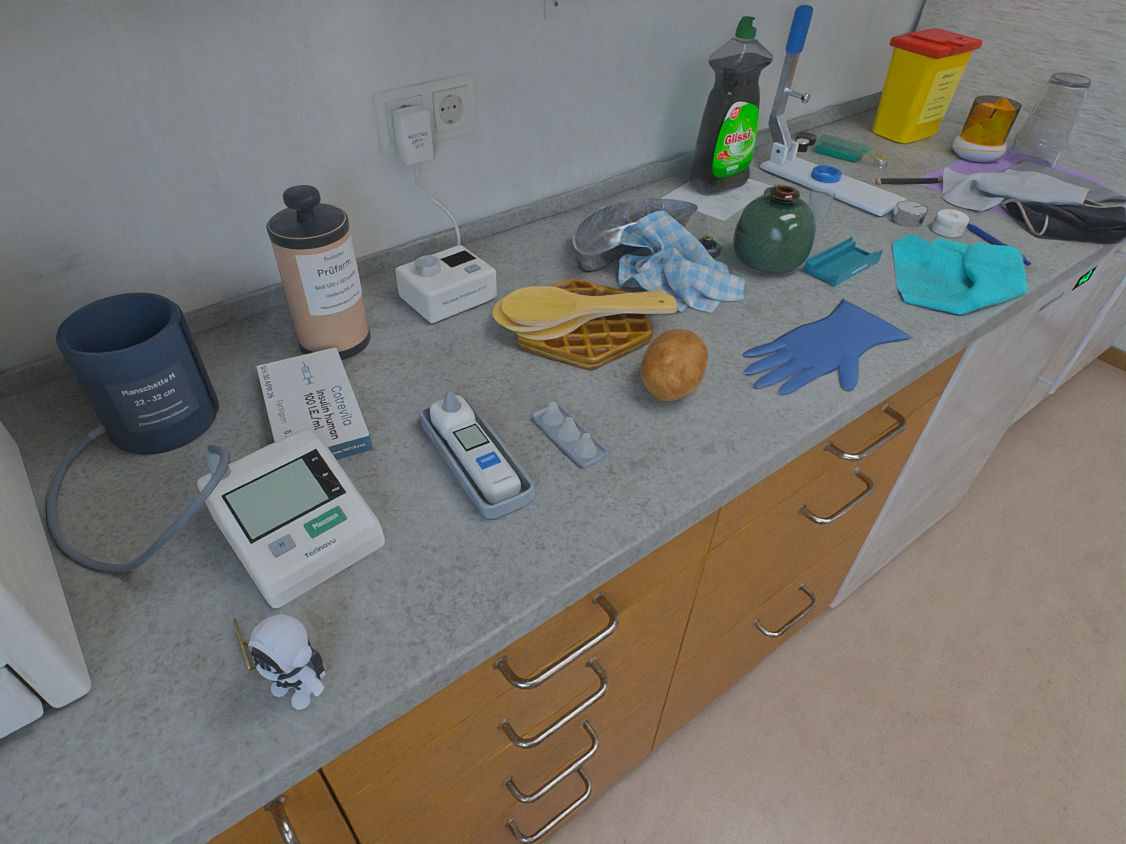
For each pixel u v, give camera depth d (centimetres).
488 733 78.2
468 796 85.5
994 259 102.2
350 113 90.4
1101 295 173.6
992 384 130.6
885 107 141.6
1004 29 139.7
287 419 76.2
